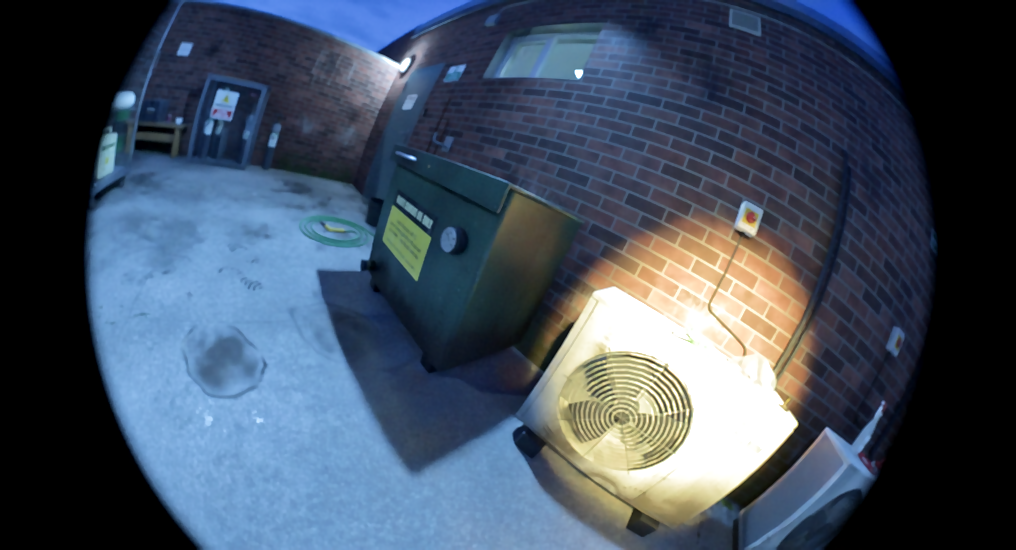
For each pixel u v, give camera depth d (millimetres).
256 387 463
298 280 1066
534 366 1397
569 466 773
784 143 628
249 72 1461
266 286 870
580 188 1313
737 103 766
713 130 870
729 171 838
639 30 1048
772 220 708
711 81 835
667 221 1033
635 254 1123
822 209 515
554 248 1139
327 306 1040
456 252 848
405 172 1171
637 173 1124
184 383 229
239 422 322
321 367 724
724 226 863
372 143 3309
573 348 759
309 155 2882
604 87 1223
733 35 676
